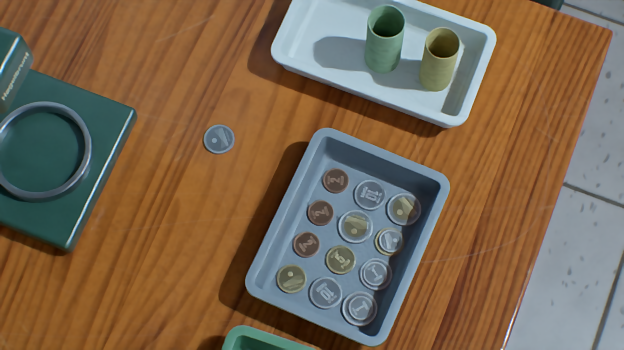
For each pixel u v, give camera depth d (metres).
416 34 0.851
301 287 0.783
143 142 0.828
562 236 1.628
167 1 0.868
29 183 0.794
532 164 0.819
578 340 1.575
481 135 0.827
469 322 0.779
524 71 0.844
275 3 0.866
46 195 0.781
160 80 0.845
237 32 0.858
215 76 0.845
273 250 0.779
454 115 0.826
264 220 0.806
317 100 0.838
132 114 0.813
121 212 0.809
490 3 0.864
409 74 0.840
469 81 0.828
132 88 0.843
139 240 0.802
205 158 0.823
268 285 0.785
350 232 0.796
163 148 0.826
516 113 0.833
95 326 0.781
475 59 0.842
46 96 0.817
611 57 1.725
